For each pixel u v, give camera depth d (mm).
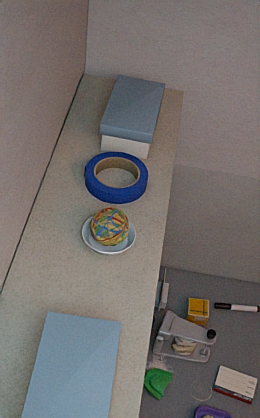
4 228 789
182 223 1584
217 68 1213
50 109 962
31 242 896
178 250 1670
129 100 1078
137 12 1146
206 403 1430
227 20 1130
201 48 1184
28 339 776
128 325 808
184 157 1409
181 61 1214
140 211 968
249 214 1520
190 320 1580
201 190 1482
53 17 853
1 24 605
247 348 1556
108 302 832
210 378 1481
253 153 1368
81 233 920
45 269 862
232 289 1694
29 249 886
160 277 1698
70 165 1031
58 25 900
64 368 680
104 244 889
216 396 1447
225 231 1582
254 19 1119
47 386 661
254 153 1367
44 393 655
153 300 843
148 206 978
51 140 1023
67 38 996
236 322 1613
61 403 649
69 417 638
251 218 1530
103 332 721
